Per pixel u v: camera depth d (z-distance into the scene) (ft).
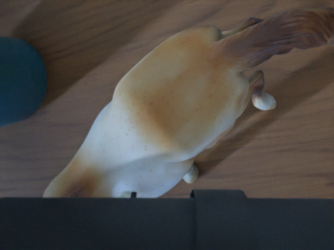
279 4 1.219
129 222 0.247
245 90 0.895
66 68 1.394
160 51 0.882
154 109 0.846
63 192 0.904
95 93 1.367
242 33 0.872
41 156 1.418
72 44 1.388
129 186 0.907
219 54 0.857
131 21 1.335
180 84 0.849
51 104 1.408
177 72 0.854
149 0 1.320
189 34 0.891
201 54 0.864
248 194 1.243
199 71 0.855
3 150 1.456
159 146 0.850
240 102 0.895
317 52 1.193
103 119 0.909
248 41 0.864
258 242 0.240
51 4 1.407
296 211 0.265
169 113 0.843
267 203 0.275
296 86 1.208
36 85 1.368
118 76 1.347
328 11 0.992
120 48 1.345
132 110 0.858
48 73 1.411
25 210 0.251
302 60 1.204
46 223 0.242
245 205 0.259
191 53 0.865
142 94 0.855
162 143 0.846
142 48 1.326
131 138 0.866
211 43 0.879
